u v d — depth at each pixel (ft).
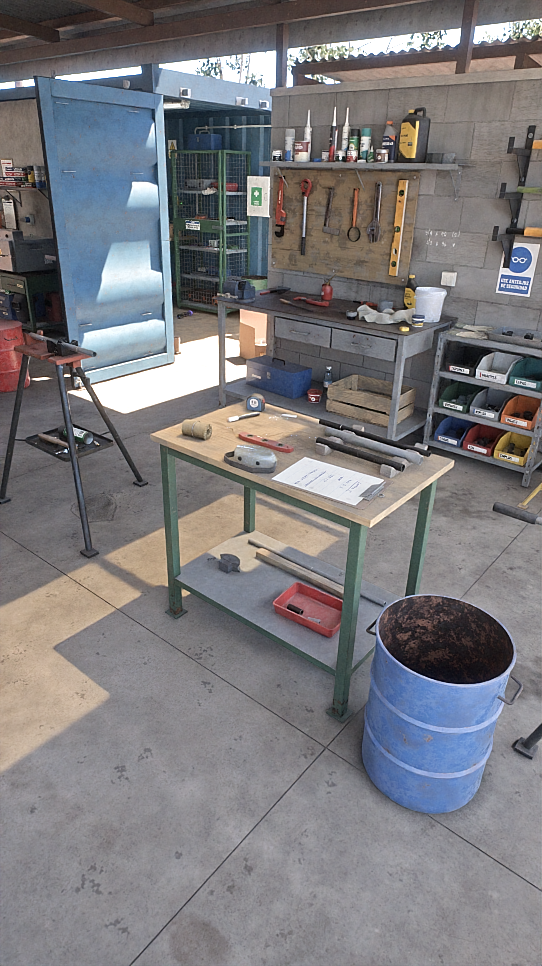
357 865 5.509
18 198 21.840
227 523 10.854
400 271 13.724
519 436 13.137
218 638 8.157
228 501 11.586
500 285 12.505
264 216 24.657
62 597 8.853
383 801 6.083
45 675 7.480
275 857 5.555
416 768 5.743
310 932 5.011
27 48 18.979
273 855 5.571
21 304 21.213
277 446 7.071
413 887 5.351
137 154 16.537
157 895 5.236
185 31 15.114
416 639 6.575
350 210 14.006
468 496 12.027
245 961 4.814
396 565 9.810
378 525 10.929
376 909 5.182
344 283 14.806
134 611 8.613
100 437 10.749
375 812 5.975
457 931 5.046
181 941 4.927
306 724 6.914
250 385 15.863
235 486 12.152
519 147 11.477
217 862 5.501
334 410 14.095
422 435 14.822
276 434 7.538
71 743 6.602
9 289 21.113
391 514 11.300
